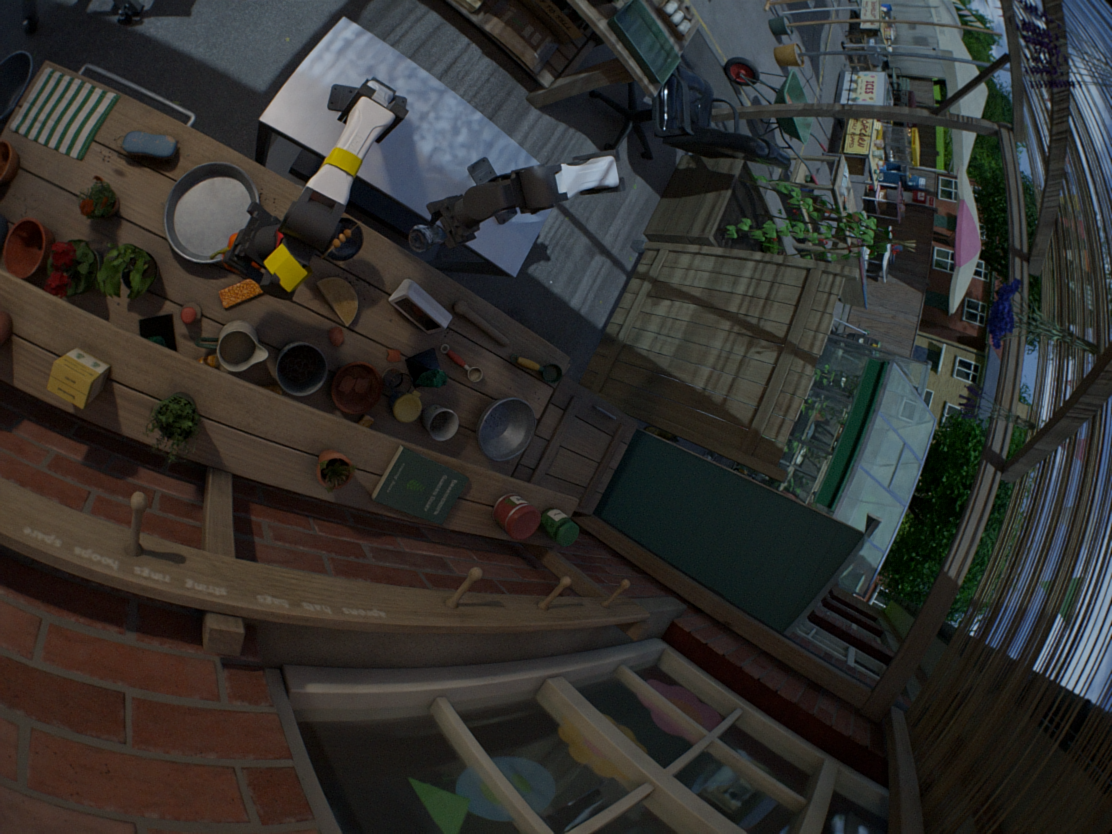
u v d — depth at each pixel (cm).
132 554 29.8
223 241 74.8
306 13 109.2
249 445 65.2
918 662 86.8
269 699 35.0
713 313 214.2
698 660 122.0
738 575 162.6
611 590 136.1
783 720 95.1
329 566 70.3
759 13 275.5
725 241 253.3
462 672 71.0
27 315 31.5
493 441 141.6
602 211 246.2
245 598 37.3
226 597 35.4
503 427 143.3
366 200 137.8
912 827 28.0
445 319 106.0
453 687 65.7
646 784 58.9
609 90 216.2
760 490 169.1
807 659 114.0
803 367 171.8
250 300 83.9
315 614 42.5
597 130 222.5
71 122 36.6
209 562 38.4
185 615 37.5
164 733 21.6
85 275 47.3
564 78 166.8
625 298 261.1
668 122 186.5
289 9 103.6
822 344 167.8
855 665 190.0
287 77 120.0
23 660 13.6
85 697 17.4
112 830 8.4
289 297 55.0
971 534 88.7
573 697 80.0
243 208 75.0
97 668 21.4
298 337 94.4
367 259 98.7
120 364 46.3
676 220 255.7
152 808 13.5
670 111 183.8
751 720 97.8
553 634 88.7
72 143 39.4
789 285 188.0
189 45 85.4
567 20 148.2
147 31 68.2
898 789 41.5
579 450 177.4
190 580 33.6
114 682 21.9
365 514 101.2
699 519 184.3
